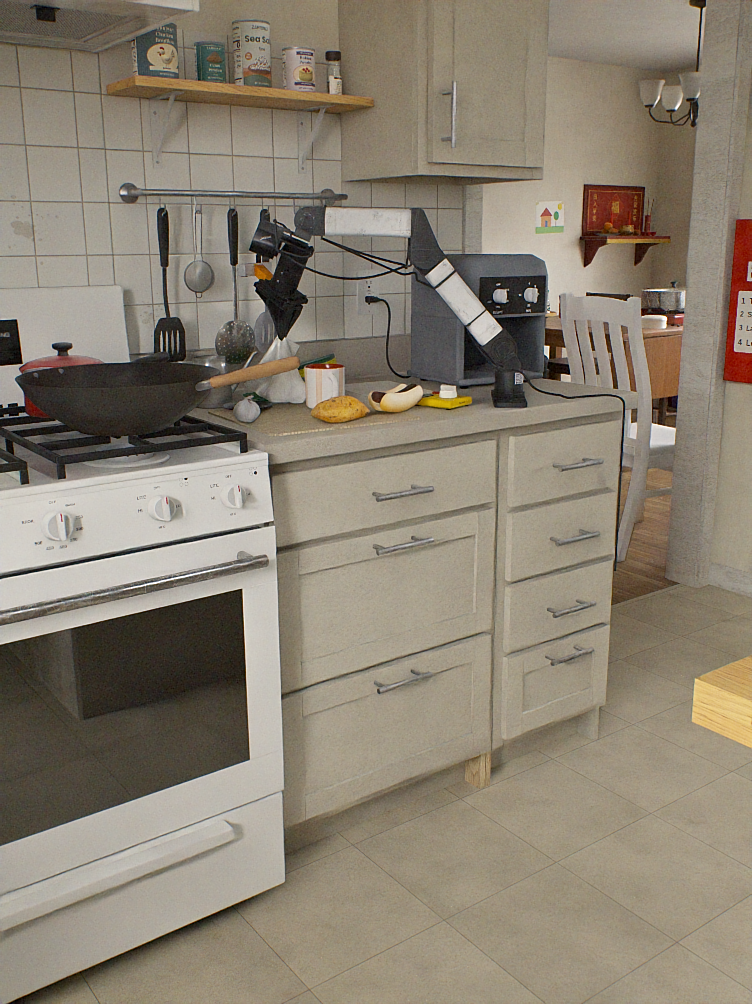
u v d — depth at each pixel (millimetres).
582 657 2428
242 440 1716
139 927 1738
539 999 1698
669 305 5958
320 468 1844
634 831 2178
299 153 2355
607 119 7105
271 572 1747
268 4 2244
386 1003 1692
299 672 1910
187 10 1664
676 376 5759
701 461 3584
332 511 1880
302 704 1931
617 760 2476
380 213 2057
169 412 1624
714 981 1737
